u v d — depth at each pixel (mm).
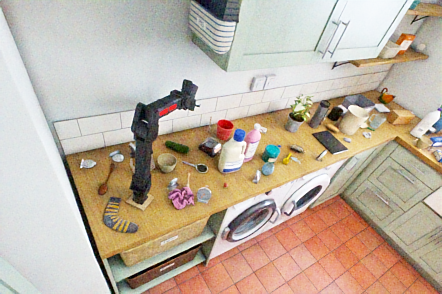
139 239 1050
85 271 1000
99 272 1068
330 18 1126
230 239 1737
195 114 1523
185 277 1888
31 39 868
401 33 2115
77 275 989
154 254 1425
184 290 1826
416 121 2328
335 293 2043
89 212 1085
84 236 832
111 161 1294
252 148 1412
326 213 2595
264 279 2001
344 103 2136
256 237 2240
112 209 1107
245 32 945
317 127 1912
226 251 2093
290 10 990
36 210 644
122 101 1217
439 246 2084
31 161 540
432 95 2266
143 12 988
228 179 1375
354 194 2592
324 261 2218
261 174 1453
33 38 869
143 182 1056
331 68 1945
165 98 982
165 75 1238
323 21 1127
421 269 2308
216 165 1427
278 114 1923
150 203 1176
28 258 763
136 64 1123
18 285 646
